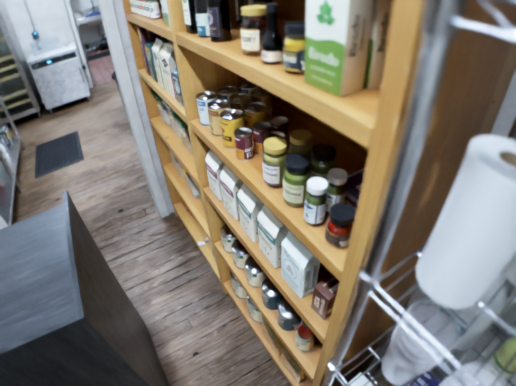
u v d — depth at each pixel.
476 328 0.657
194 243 2.351
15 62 3.705
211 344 1.752
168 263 2.211
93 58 6.835
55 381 0.796
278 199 0.831
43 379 0.764
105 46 7.364
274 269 1.071
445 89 0.411
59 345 0.727
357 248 0.570
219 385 1.570
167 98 1.383
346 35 0.438
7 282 0.859
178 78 1.211
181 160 1.596
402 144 0.324
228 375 1.612
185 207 2.452
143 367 1.149
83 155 3.392
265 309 1.364
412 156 0.323
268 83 0.614
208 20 0.793
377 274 0.467
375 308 0.851
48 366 0.747
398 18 0.321
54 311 0.789
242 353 1.709
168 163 2.254
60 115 4.345
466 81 0.436
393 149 0.417
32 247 0.973
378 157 0.441
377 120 0.415
